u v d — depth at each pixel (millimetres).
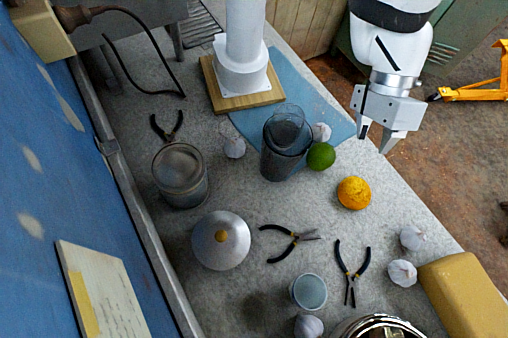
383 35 438
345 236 561
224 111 662
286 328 481
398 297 517
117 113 648
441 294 479
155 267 426
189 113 664
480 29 1511
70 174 278
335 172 624
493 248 1464
